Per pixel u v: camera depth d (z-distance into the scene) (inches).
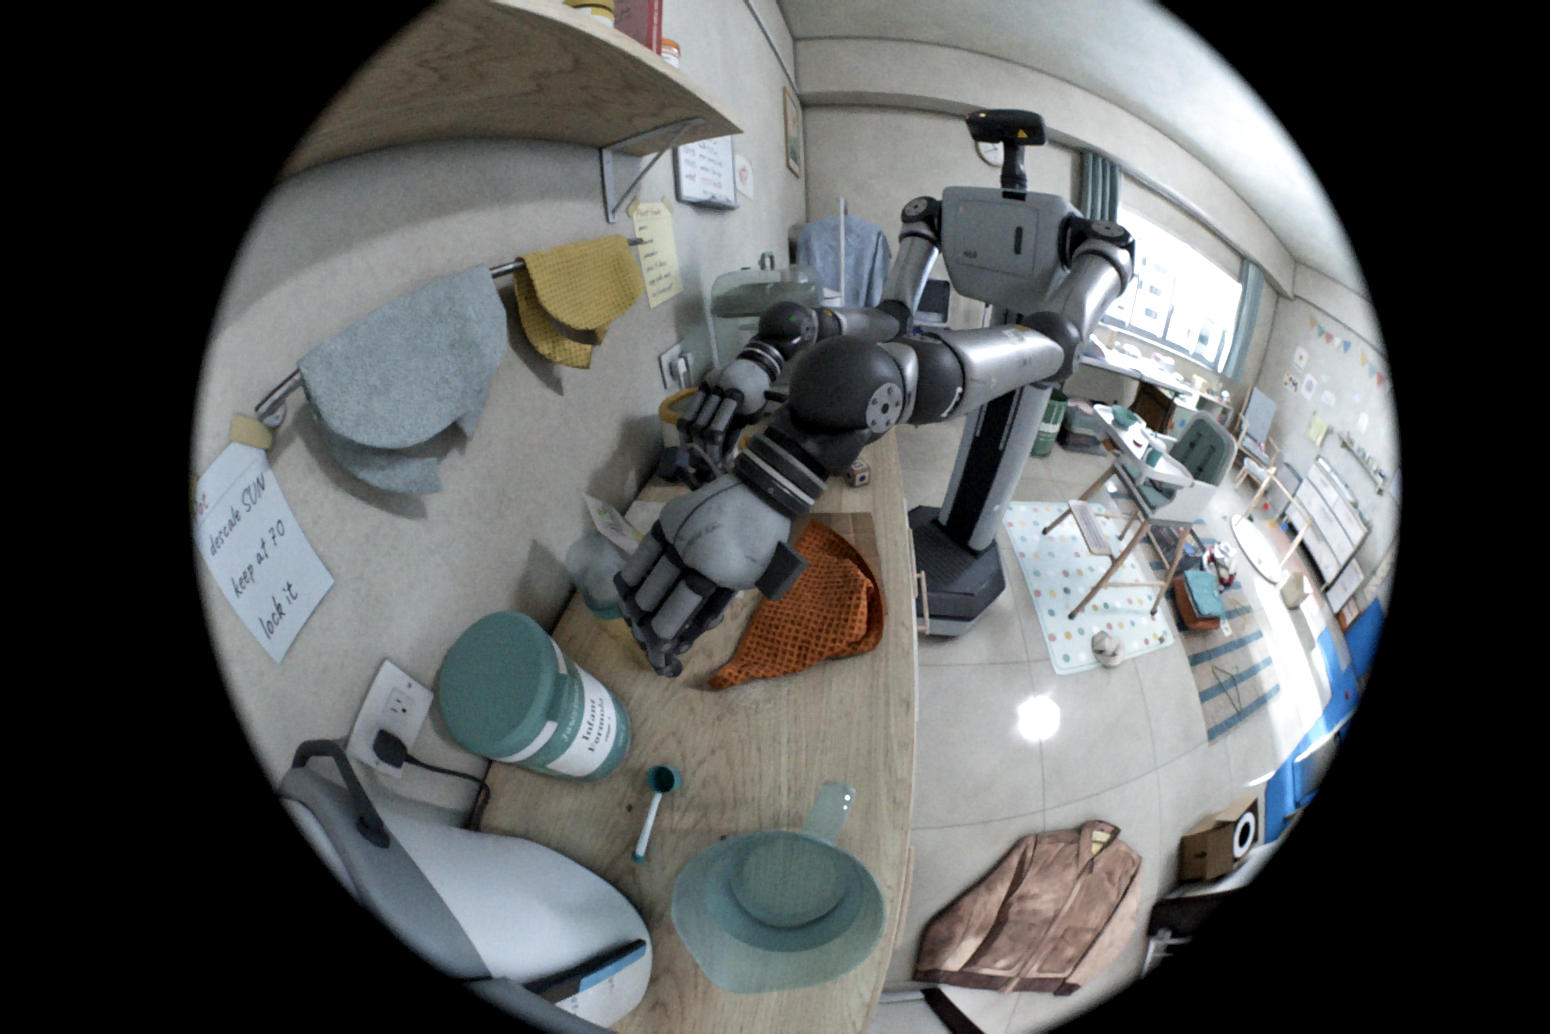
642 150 14.72
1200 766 14.86
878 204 80.58
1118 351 78.35
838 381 7.59
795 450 8.06
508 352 11.57
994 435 37.14
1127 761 23.47
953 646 45.42
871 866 6.97
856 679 13.29
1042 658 41.07
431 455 8.37
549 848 5.80
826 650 13.58
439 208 5.38
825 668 13.79
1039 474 76.20
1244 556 41.65
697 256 28.22
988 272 23.07
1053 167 56.77
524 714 6.19
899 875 6.51
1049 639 43.20
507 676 6.95
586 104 6.70
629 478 23.03
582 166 11.67
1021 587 51.91
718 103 10.62
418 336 5.65
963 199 20.86
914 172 71.57
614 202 15.22
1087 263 13.75
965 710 37.42
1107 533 58.55
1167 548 48.16
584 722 8.35
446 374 6.98
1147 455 29.19
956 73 39.86
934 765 32.17
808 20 30.34
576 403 16.90
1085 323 13.00
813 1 22.40
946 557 46.41
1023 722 34.12
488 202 7.50
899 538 19.49
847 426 8.02
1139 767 21.69
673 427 21.29
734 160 30.94
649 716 11.88
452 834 2.67
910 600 16.23
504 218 8.74
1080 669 37.82
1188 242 48.70
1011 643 44.17
